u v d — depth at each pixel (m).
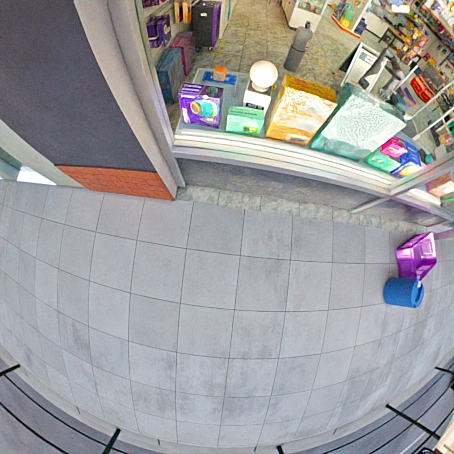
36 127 0.459
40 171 0.963
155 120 0.685
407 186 0.899
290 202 1.506
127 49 0.349
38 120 0.422
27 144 0.568
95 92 0.381
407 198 1.080
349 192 1.194
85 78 0.320
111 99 0.421
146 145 0.731
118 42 0.317
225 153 0.961
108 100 0.423
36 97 0.305
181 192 1.420
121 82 0.422
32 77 0.220
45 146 0.626
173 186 1.301
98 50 0.263
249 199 1.470
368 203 1.301
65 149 0.682
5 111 0.270
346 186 1.070
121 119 0.516
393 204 1.248
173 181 1.281
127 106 0.502
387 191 1.057
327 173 1.012
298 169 0.992
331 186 1.153
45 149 0.655
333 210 1.541
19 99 0.266
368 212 1.542
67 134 0.562
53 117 0.437
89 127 0.540
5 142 0.471
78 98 0.386
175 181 1.337
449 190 0.943
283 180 1.177
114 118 0.508
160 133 0.774
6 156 0.803
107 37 0.265
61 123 0.484
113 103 0.439
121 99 0.455
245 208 1.450
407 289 1.127
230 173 1.172
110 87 0.380
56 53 0.196
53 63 0.221
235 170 1.125
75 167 0.877
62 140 0.601
